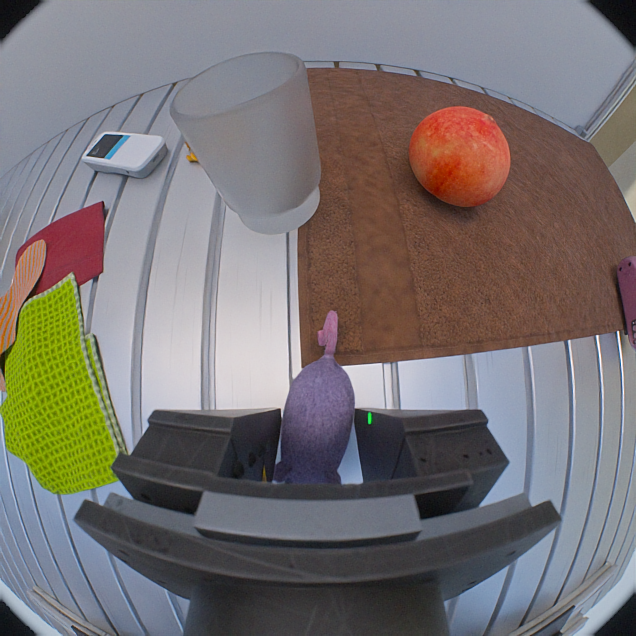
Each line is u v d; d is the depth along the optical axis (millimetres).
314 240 185
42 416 136
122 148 196
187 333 174
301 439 127
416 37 208
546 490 142
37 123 204
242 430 71
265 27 201
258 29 203
